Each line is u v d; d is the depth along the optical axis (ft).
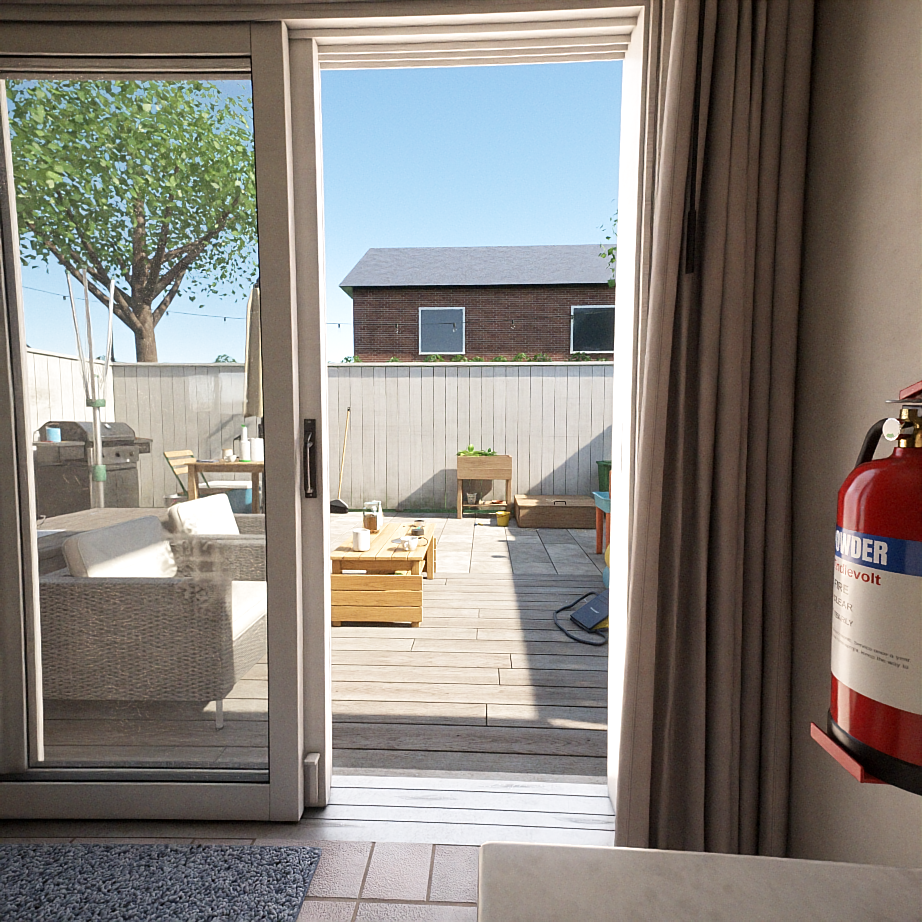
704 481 3.408
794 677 3.393
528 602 9.770
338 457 20.032
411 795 4.684
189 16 3.961
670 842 3.822
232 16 3.946
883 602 1.989
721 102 3.300
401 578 8.454
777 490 3.354
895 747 1.985
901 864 2.586
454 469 19.846
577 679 6.819
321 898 3.724
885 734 2.006
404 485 19.978
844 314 2.938
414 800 4.623
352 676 6.889
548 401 19.510
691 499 3.637
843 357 2.940
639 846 3.584
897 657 1.964
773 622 3.389
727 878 0.496
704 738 3.491
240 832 4.297
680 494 3.462
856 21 2.923
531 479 19.729
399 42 4.215
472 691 6.499
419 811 4.495
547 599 9.945
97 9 3.991
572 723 5.821
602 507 12.650
